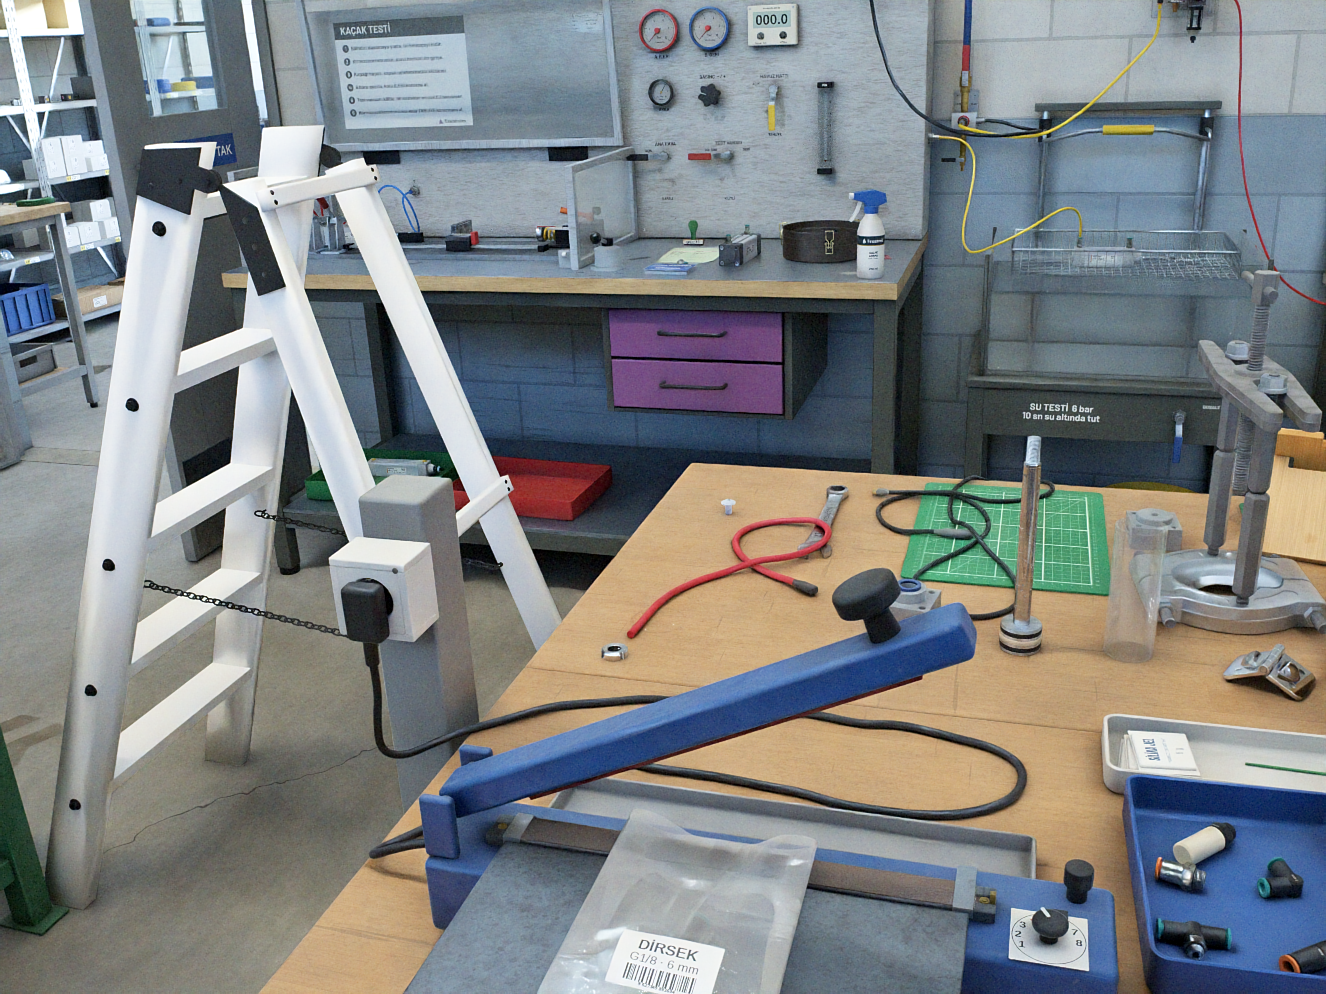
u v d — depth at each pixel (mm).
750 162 3289
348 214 1946
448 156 3537
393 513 991
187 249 1723
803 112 3201
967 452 3036
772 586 1312
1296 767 949
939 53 3217
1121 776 924
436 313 3933
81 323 5241
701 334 2913
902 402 3512
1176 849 845
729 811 930
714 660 1163
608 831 797
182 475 3571
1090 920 711
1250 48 3000
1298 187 3079
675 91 3279
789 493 1571
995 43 3168
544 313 3822
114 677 1993
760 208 3326
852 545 1406
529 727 1064
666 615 1257
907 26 3051
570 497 3452
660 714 731
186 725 2295
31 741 2735
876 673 671
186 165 1671
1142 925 767
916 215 3211
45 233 6554
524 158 3471
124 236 3315
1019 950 690
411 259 3279
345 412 1751
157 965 2040
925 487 1563
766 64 3185
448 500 1026
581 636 1221
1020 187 3278
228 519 2317
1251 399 1067
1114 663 1124
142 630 2134
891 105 3131
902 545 1400
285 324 1712
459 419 2052
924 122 3123
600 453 3816
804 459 3683
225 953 2063
